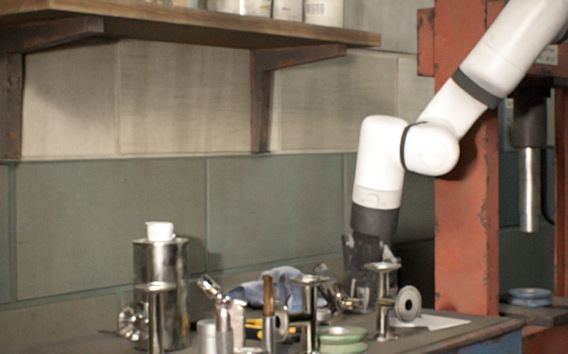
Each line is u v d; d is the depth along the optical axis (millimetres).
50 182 1539
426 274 2370
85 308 1595
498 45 1574
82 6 1303
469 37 1845
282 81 1964
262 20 1575
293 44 1770
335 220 2099
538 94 2034
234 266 1863
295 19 1711
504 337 1606
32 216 1514
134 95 1669
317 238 2053
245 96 1879
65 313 1564
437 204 1893
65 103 1562
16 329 1495
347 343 1383
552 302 2100
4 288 1477
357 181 1664
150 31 1537
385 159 1631
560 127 2302
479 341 1537
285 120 1972
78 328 1584
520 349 1650
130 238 1665
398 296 1445
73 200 1573
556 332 1968
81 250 1587
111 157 1637
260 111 1867
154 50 1702
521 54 1570
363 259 1703
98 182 1611
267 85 1877
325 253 2076
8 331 1484
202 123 1792
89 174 1597
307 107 2024
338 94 2104
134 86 1668
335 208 2099
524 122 2052
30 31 1406
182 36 1616
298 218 2005
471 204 1852
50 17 1350
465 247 1861
